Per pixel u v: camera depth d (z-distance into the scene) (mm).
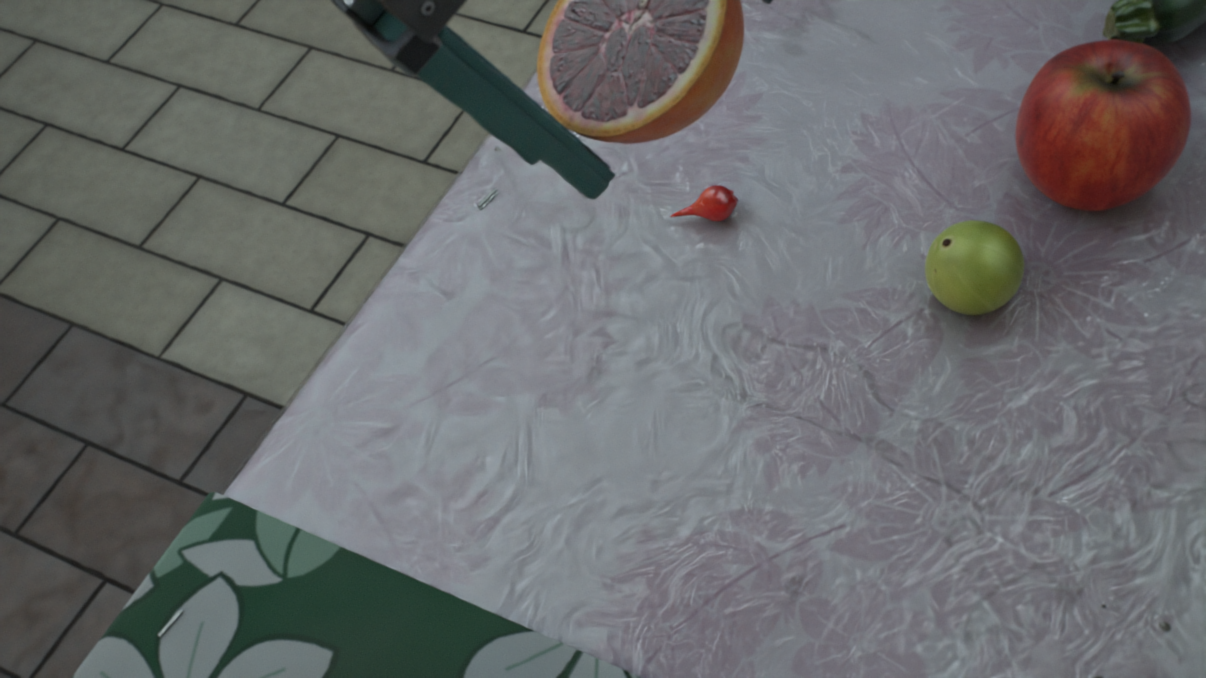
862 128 684
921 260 634
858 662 529
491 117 431
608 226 667
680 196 672
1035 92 612
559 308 642
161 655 562
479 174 695
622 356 623
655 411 604
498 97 428
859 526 562
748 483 579
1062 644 525
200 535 592
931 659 527
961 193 654
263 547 585
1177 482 557
